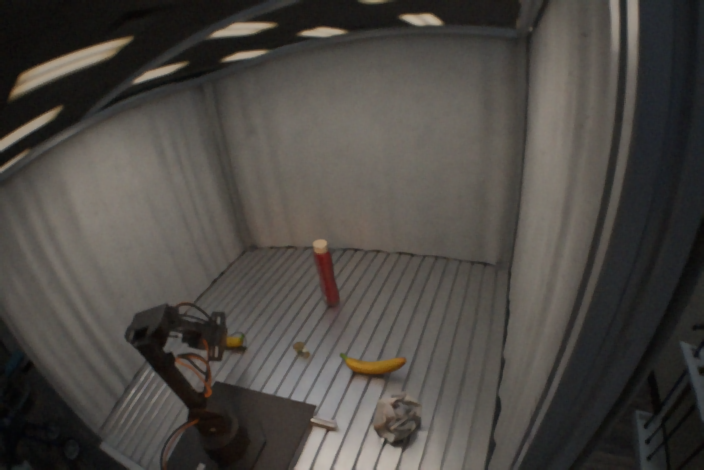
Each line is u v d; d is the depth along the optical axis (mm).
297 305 1277
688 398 1362
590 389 140
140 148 795
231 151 1209
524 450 189
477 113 900
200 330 740
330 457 872
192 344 760
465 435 889
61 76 795
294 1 298
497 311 1187
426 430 906
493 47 674
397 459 859
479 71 764
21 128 1033
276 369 1075
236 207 1421
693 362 1175
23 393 2304
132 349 1084
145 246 1012
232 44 2813
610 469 1577
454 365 1040
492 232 1271
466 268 1368
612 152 74
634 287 97
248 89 944
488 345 1086
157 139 846
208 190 1245
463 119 934
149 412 996
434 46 723
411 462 851
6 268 444
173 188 1045
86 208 684
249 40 2907
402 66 814
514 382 684
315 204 1381
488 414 924
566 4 157
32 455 1766
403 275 1355
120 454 893
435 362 1051
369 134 1069
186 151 1018
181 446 877
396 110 968
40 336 643
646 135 53
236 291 1390
